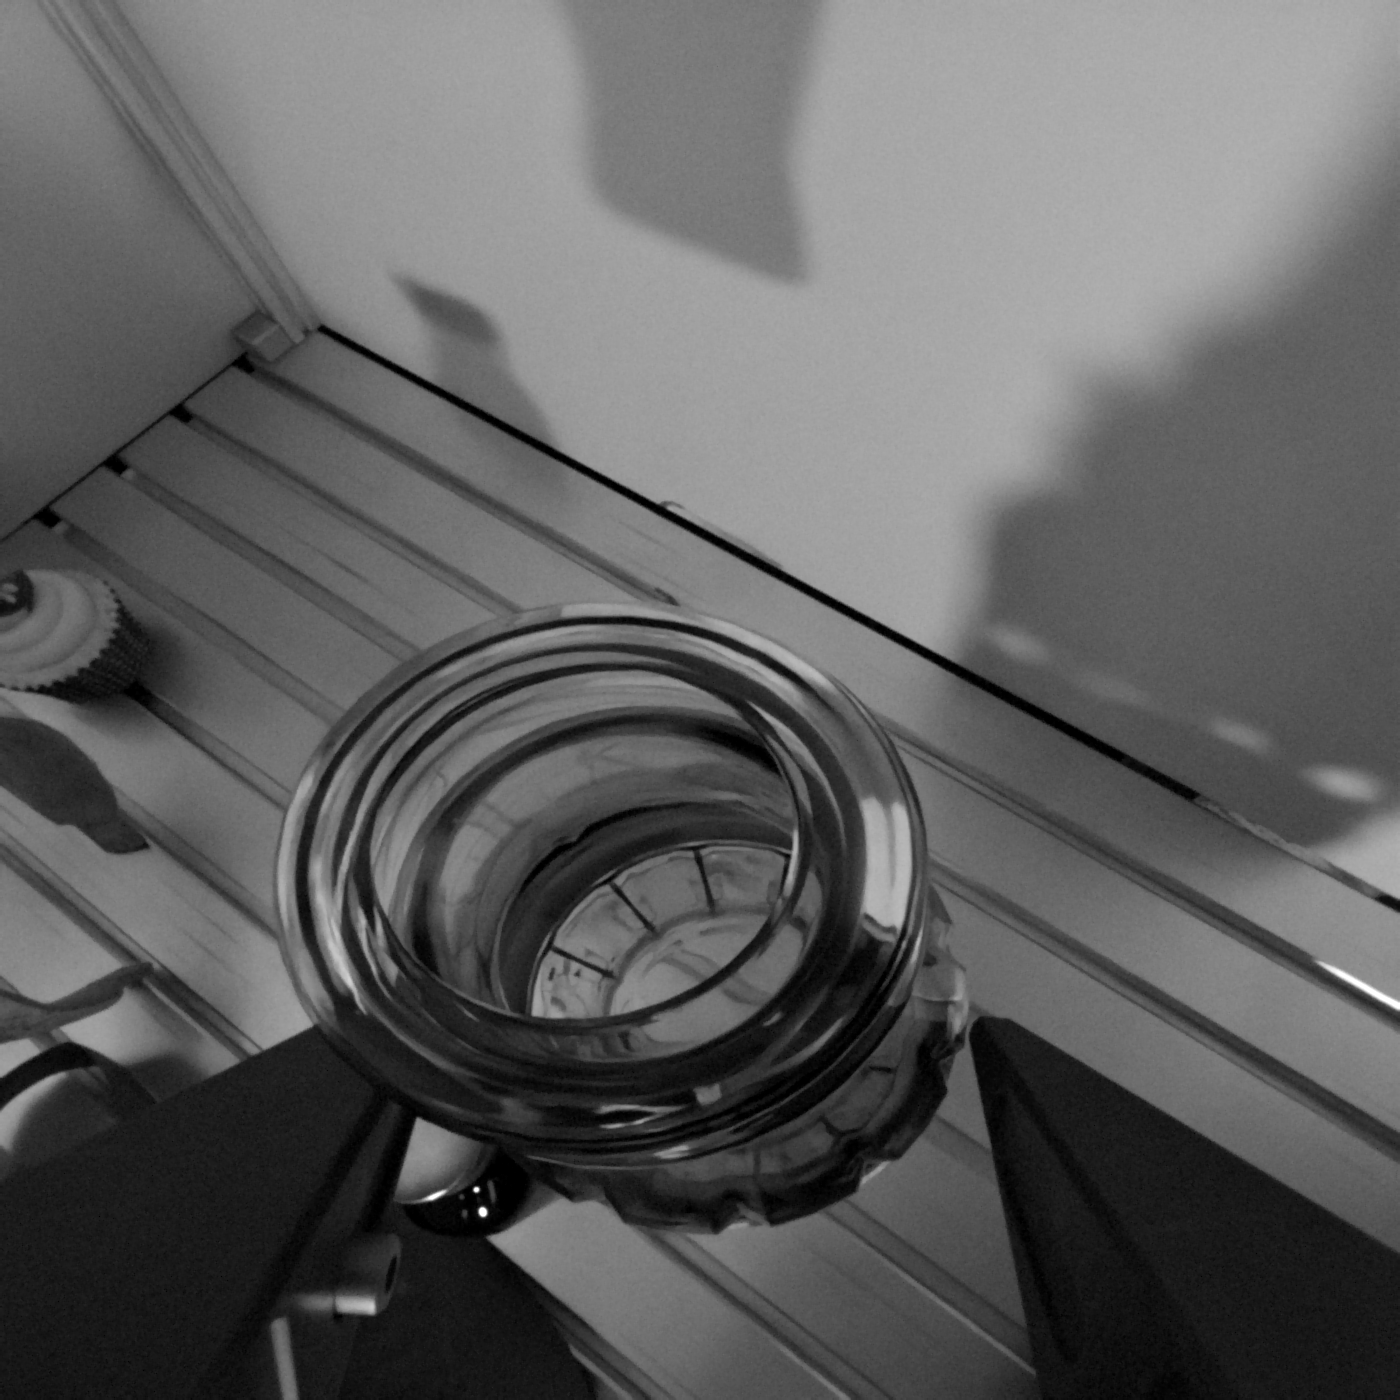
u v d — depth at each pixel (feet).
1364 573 0.839
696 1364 1.133
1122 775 1.369
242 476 1.703
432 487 1.661
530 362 1.445
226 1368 0.173
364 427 1.746
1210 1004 1.243
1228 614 0.991
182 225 1.582
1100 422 0.872
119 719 1.531
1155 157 0.644
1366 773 1.082
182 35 1.245
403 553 1.660
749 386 1.155
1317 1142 1.173
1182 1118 1.194
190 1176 0.221
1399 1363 0.196
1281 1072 1.231
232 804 1.459
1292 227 0.630
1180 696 1.171
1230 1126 1.187
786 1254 1.170
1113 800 1.356
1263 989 1.245
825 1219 1.181
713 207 0.933
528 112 0.975
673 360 1.206
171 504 1.740
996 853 1.340
